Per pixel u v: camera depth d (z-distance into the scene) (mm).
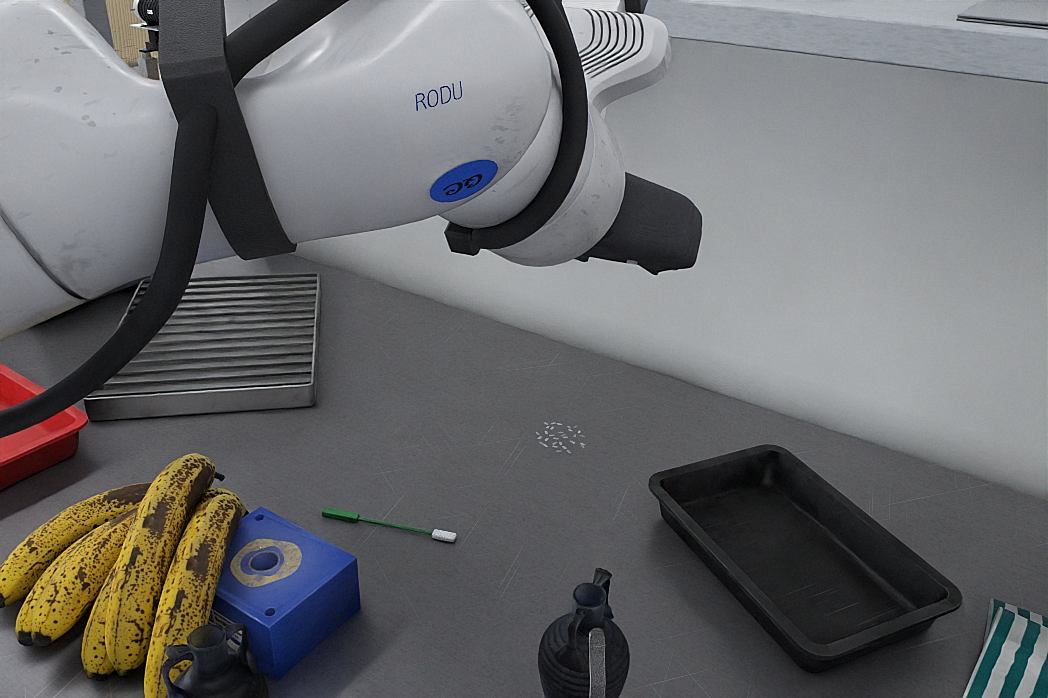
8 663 643
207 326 1132
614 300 1105
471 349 1105
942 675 664
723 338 1039
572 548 777
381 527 794
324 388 1008
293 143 184
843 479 884
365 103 182
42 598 638
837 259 926
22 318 196
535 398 1004
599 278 1105
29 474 836
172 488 650
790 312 979
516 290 1189
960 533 815
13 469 818
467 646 673
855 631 697
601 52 360
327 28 186
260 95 177
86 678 634
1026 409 878
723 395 1025
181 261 186
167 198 186
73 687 626
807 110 885
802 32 544
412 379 1033
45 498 814
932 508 847
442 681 642
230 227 196
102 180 179
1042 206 801
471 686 639
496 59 193
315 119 181
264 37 170
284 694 627
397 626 688
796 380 1007
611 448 919
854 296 931
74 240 185
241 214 193
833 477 887
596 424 960
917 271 885
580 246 367
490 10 193
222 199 188
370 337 1125
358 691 632
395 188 204
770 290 982
